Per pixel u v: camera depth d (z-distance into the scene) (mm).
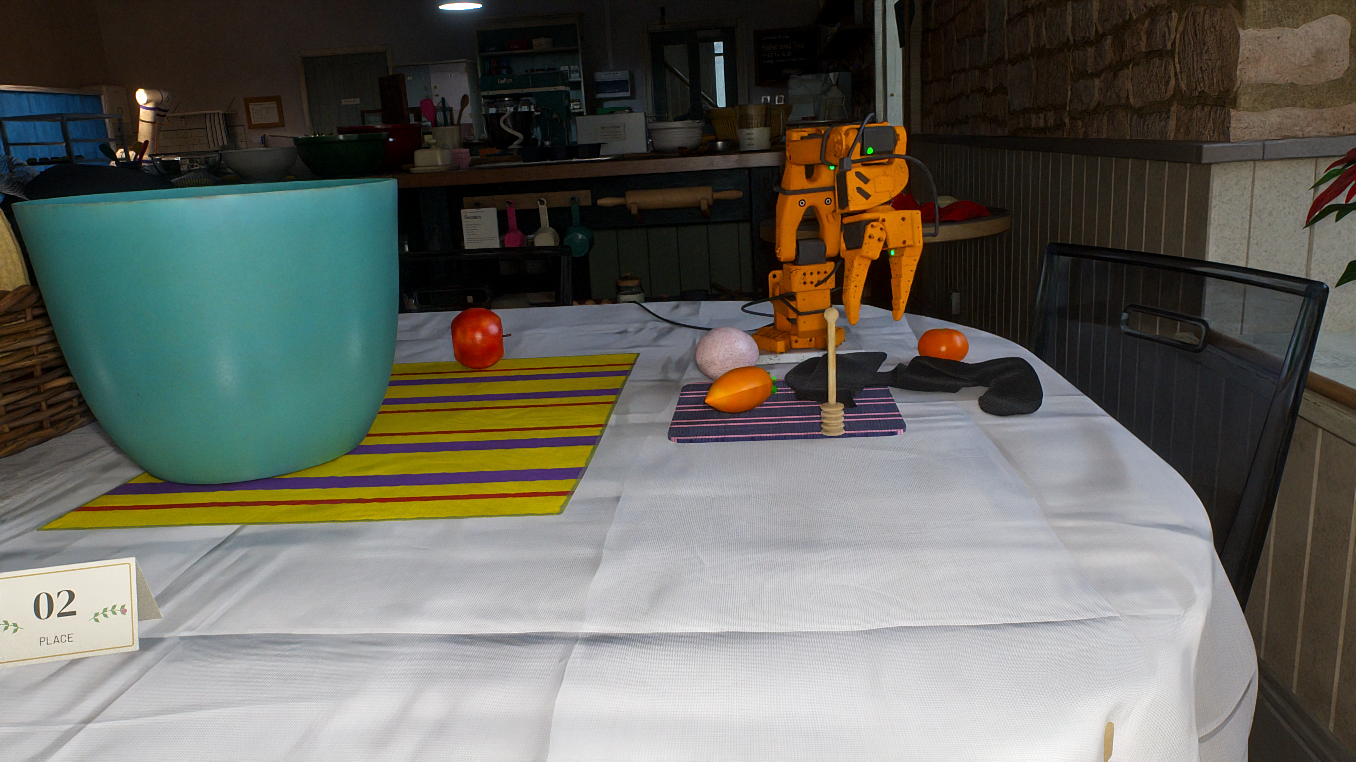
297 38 10281
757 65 10007
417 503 764
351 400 847
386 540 697
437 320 1579
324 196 774
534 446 890
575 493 767
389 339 883
